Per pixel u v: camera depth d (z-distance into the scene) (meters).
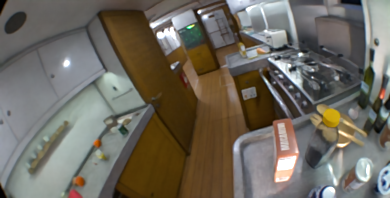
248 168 0.437
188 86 2.695
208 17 5.905
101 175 0.670
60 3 0.322
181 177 1.493
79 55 0.844
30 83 0.361
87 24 0.879
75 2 0.442
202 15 5.863
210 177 1.361
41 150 0.445
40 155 0.418
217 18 5.882
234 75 1.295
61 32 0.603
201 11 4.581
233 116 2.096
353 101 0.348
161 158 1.236
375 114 0.155
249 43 2.787
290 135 0.280
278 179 0.325
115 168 0.707
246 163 0.459
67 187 0.571
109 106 1.445
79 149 0.888
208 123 2.203
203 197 1.165
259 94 1.388
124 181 0.738
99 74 1.065
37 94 0.423
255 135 0.519
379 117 0.151
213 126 2.093
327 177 0.237
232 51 5.355
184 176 1.493
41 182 0.337
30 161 0.306
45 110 0.480
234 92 2.669
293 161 0.254
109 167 0.724
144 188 0.877
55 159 0.588
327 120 0.216
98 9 0.775
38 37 0.355
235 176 0.405
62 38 0.642
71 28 0.695
